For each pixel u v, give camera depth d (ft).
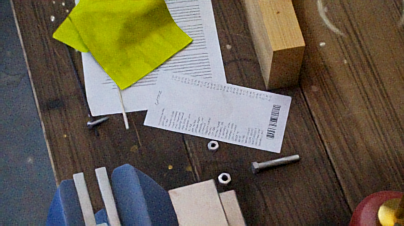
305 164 3.808
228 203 3.435
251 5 3.960
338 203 3.732
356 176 3.789
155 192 3.266
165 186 3.748
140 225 3.150
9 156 7.004
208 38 4.075
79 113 3.893
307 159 3.819
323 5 4.172
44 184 6.905
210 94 3.943
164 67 4.001
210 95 3.941
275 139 3.853
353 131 3.883
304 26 4.118
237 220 3.405
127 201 3.197
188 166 3.791
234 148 3.834
